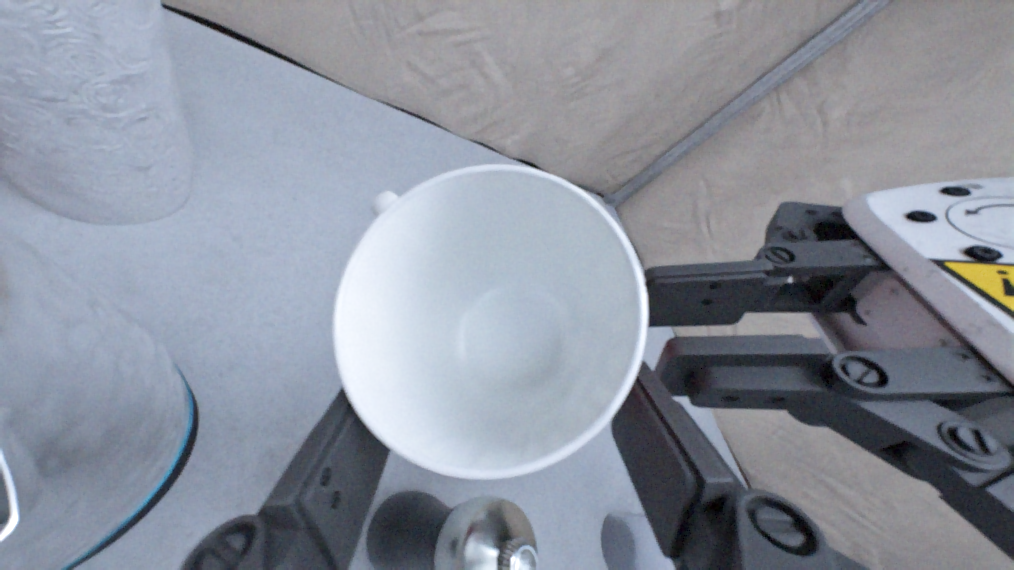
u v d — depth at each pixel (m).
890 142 0.620
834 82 0.683
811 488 0.687
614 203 1.049
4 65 0.175
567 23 0.553
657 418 0.073
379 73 0.543
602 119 0.758
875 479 0.619
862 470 0.632
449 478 0.360
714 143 0.855
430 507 0.260
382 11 0.468
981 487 0.070
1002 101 0.531
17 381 0.088
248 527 0.059
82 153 0.226
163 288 0.287
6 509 0.098
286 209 0.388
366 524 0.298
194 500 0.243
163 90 0.236
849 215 0.113
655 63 0.657
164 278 0.291
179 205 0.318
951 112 0.568
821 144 0.699
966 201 0.100
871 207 0.108
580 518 0.441
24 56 0.174
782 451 0.723
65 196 0.251
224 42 0.443
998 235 0.090
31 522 0.109
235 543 0.055
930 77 0.591
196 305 0.295
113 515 0.162
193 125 0.367
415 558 0.230
